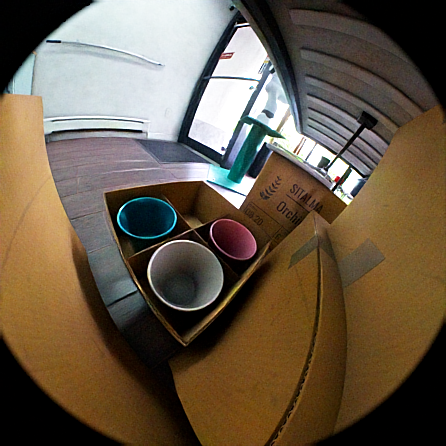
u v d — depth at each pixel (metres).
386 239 0.058
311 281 0.093
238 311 0.184
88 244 0.240
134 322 0.177
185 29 0.414
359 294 0.058
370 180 0.128
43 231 0.059
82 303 0.087
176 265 0.277
